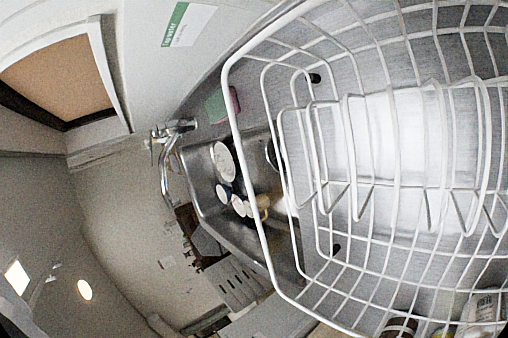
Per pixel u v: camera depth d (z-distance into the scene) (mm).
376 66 132
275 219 688
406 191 141
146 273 2141
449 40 55
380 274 159
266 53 241
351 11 65
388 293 166
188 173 885
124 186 2066
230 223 815
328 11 139
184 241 2425
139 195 2207
